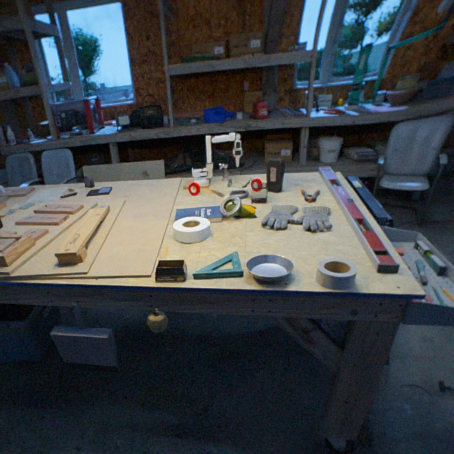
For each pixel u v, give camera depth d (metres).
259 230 1.425
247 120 3.737
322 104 4.162
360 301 1.028
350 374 1.199
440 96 3.460
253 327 2.363
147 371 2.125
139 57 4.378
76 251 1.259
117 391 2.019
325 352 1.216
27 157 4.212
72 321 2.657
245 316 2.473
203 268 1.189
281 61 3.357
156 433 1.758
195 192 1.878
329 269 1.083
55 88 4.112
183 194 1.937
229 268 1.194
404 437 1.570
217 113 3.995
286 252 1.243
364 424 1.654
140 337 2.405
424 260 1.291
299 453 1.579
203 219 1.451
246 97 4.220
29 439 1.804
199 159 4.540
